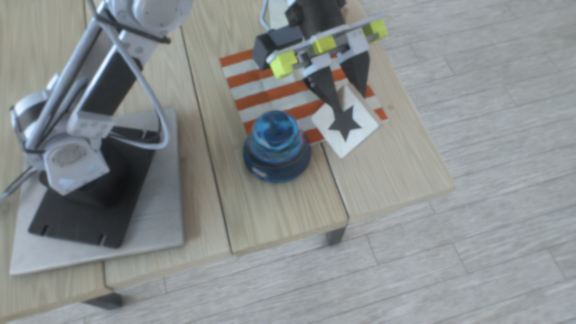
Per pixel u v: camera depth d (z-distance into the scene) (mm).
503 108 1516
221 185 574
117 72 392
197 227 545
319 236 1294
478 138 1456
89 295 520
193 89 655
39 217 528
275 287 1222
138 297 1214
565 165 1401
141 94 651
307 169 584
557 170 1392
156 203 544
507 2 1779
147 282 1234
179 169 582
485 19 1733
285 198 563
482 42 1672
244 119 624
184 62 681
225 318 1182
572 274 1227
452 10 1761
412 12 1759
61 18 735
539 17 1734
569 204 1333
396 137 607
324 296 1207
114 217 526
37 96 422
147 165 562
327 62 463
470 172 1393
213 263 1258
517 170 1394
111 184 519
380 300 1200
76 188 482
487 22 1725
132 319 1185
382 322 1171
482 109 1515
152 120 607
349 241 1285
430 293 1207
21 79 670
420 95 1549
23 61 688
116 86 405
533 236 1284
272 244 549
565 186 1364
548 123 1482
